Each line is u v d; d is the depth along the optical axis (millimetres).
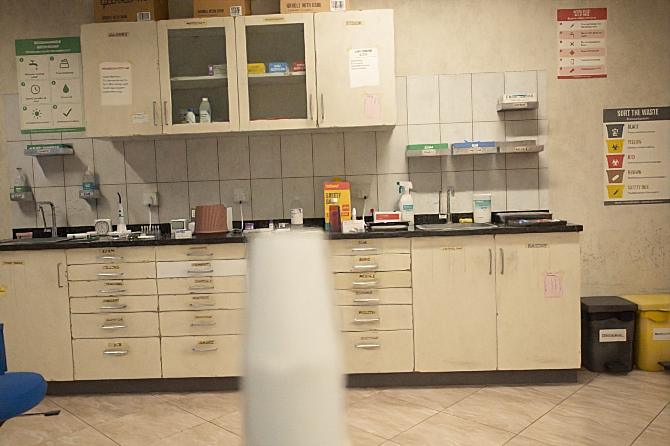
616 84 3448
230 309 3100
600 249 3512
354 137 3520
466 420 2672
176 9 3519
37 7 3551
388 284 3054
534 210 3497
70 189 3607
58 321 3135
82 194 3526
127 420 2822
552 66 3455
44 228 3620
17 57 3567
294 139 3534
